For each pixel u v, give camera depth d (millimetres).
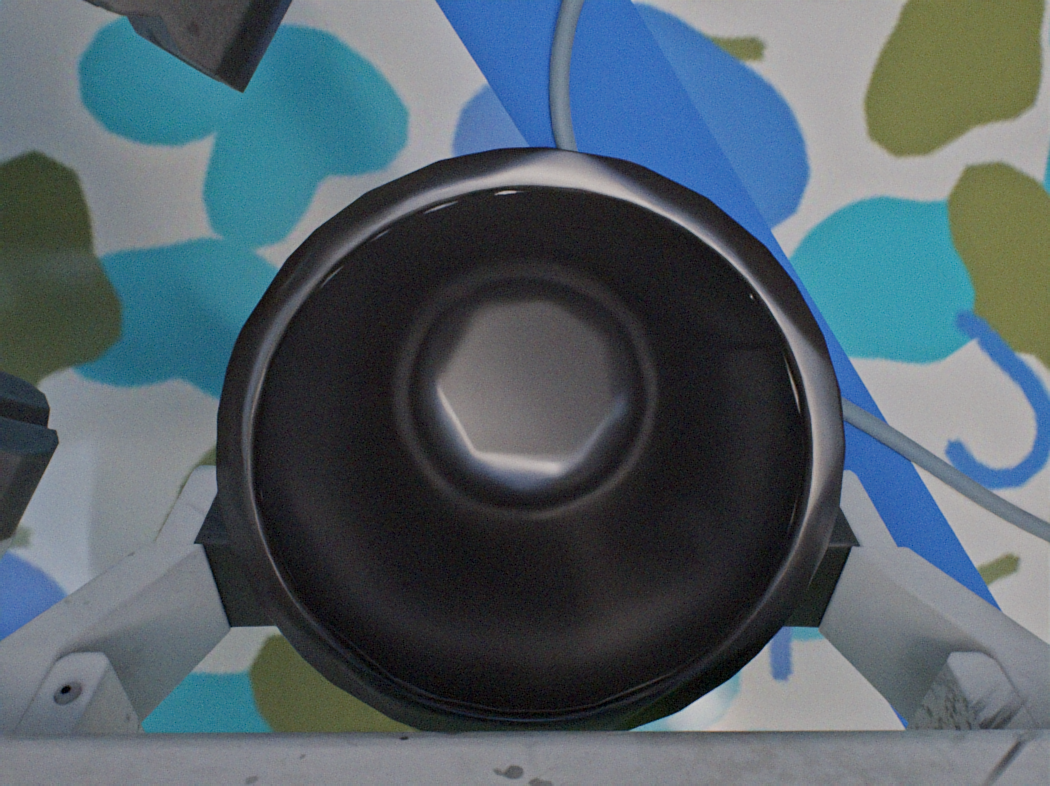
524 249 119
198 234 166
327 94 166
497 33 168
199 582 97
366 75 167
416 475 129
